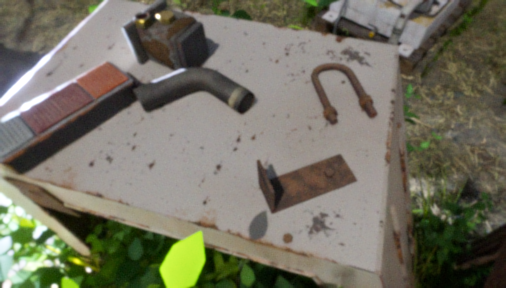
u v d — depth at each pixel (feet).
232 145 1.886
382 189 1.718
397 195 2.466
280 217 1.628
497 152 5.737
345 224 1.607
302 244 1.549
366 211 1.646
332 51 2.374
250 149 1.870
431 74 6.900
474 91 6.607
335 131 1.945
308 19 8.060
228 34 2.495
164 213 1.641
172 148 1.876
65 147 1.881
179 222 1.668
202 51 2.222
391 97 2.104
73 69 2.268
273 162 1.818
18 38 7.613
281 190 1.698
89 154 1.852
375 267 1.486
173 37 2.000
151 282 2.376
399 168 2.574
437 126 6.079
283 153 1.854
